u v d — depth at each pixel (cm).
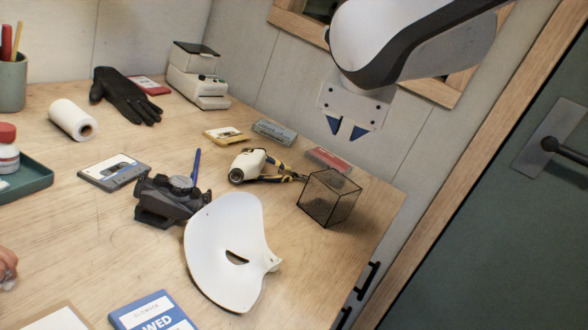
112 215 56.1
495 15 39.5
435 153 98.5
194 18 112.2
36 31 76.3
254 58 113.5
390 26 33.1
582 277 91.6
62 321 40.0
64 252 47.8
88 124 67.7
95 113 78.9
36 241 47.7
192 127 89.1
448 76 91.1
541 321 98.6
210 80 102.2
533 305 98.3
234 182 73.7
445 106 93.3
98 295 44.5
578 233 89.4
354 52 36.2
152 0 96.2
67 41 82.8
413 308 113.6
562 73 82.3
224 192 71.3
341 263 65.8
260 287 52.0
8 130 52.3
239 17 111.9
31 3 72.9
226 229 57.8
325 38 56.7
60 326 39.5
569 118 83.8
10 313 39.3
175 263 52.7
